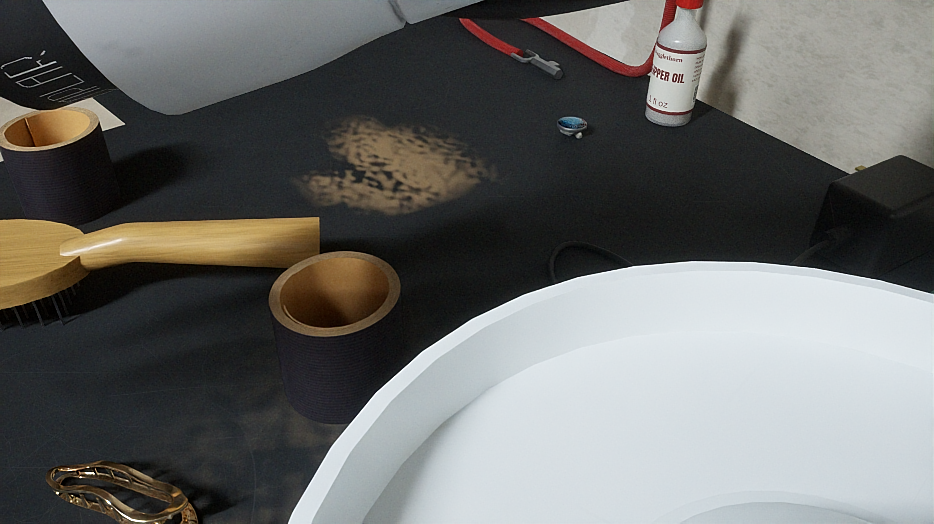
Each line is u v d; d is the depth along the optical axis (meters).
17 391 0.329
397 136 0.532
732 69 0.602
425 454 0.168
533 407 0.181
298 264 0.324
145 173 0.485
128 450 0.304
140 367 0.342
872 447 0.176
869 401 0.185
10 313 0.371
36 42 0.134
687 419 0.181
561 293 0.185
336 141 0.525
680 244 0.428
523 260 0.413
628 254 0.419
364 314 0.346
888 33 0.487
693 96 0.539
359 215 0.448
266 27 0.130
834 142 0.544
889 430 0.179
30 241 0.366
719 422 0.181
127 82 0.135
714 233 0.438
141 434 0.311
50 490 0.288
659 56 0.527
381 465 0.157
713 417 0.182
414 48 0.672
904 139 0.499
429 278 0.399
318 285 0.333
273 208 0.453
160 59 0.131
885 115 0.505
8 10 0.129
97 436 0.310
